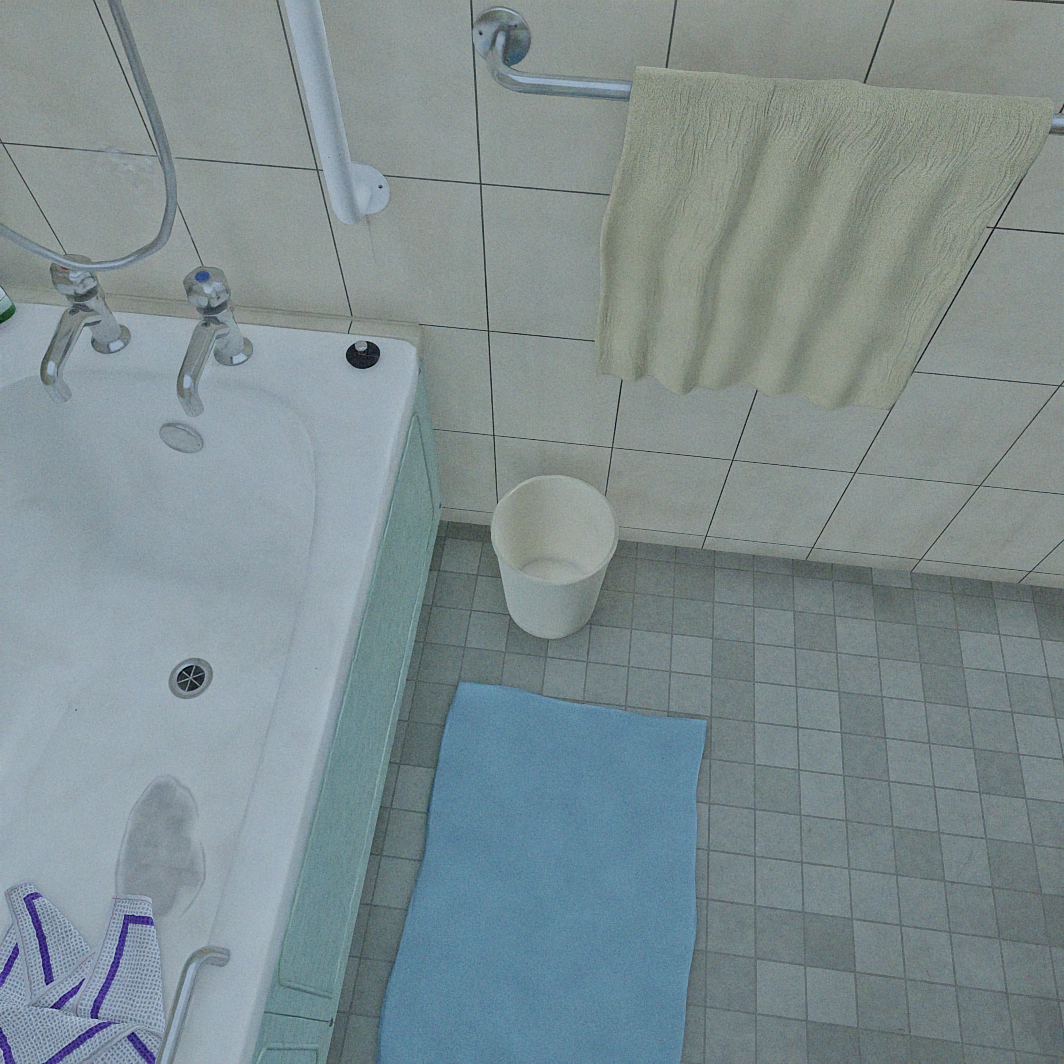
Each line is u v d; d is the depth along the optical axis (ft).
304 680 3.259
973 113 2.675
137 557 4.872
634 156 2.913
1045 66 2.798
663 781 4.836
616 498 5.244
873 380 3.684
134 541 4.830
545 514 5.163
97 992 3.873
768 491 4.985
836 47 2.829
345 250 3.835
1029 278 3.506
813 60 2.874
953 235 3.035
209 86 3.234
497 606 5.410
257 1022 2.769
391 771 4.888
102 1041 3.737
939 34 2.755
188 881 4.174
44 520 4.489
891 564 5.491
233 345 3.976
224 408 4.108
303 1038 3.515
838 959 4.410
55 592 4.661
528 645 5.278
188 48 3.116
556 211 3.517
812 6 2.732
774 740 4.983
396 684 4.633
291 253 3.890
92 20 3.071
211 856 4.237
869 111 2.696
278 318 4.197
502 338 4.186
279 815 3.009
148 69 3.206
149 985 3.894
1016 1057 4.196
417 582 4.917
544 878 4.585
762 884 4.590
